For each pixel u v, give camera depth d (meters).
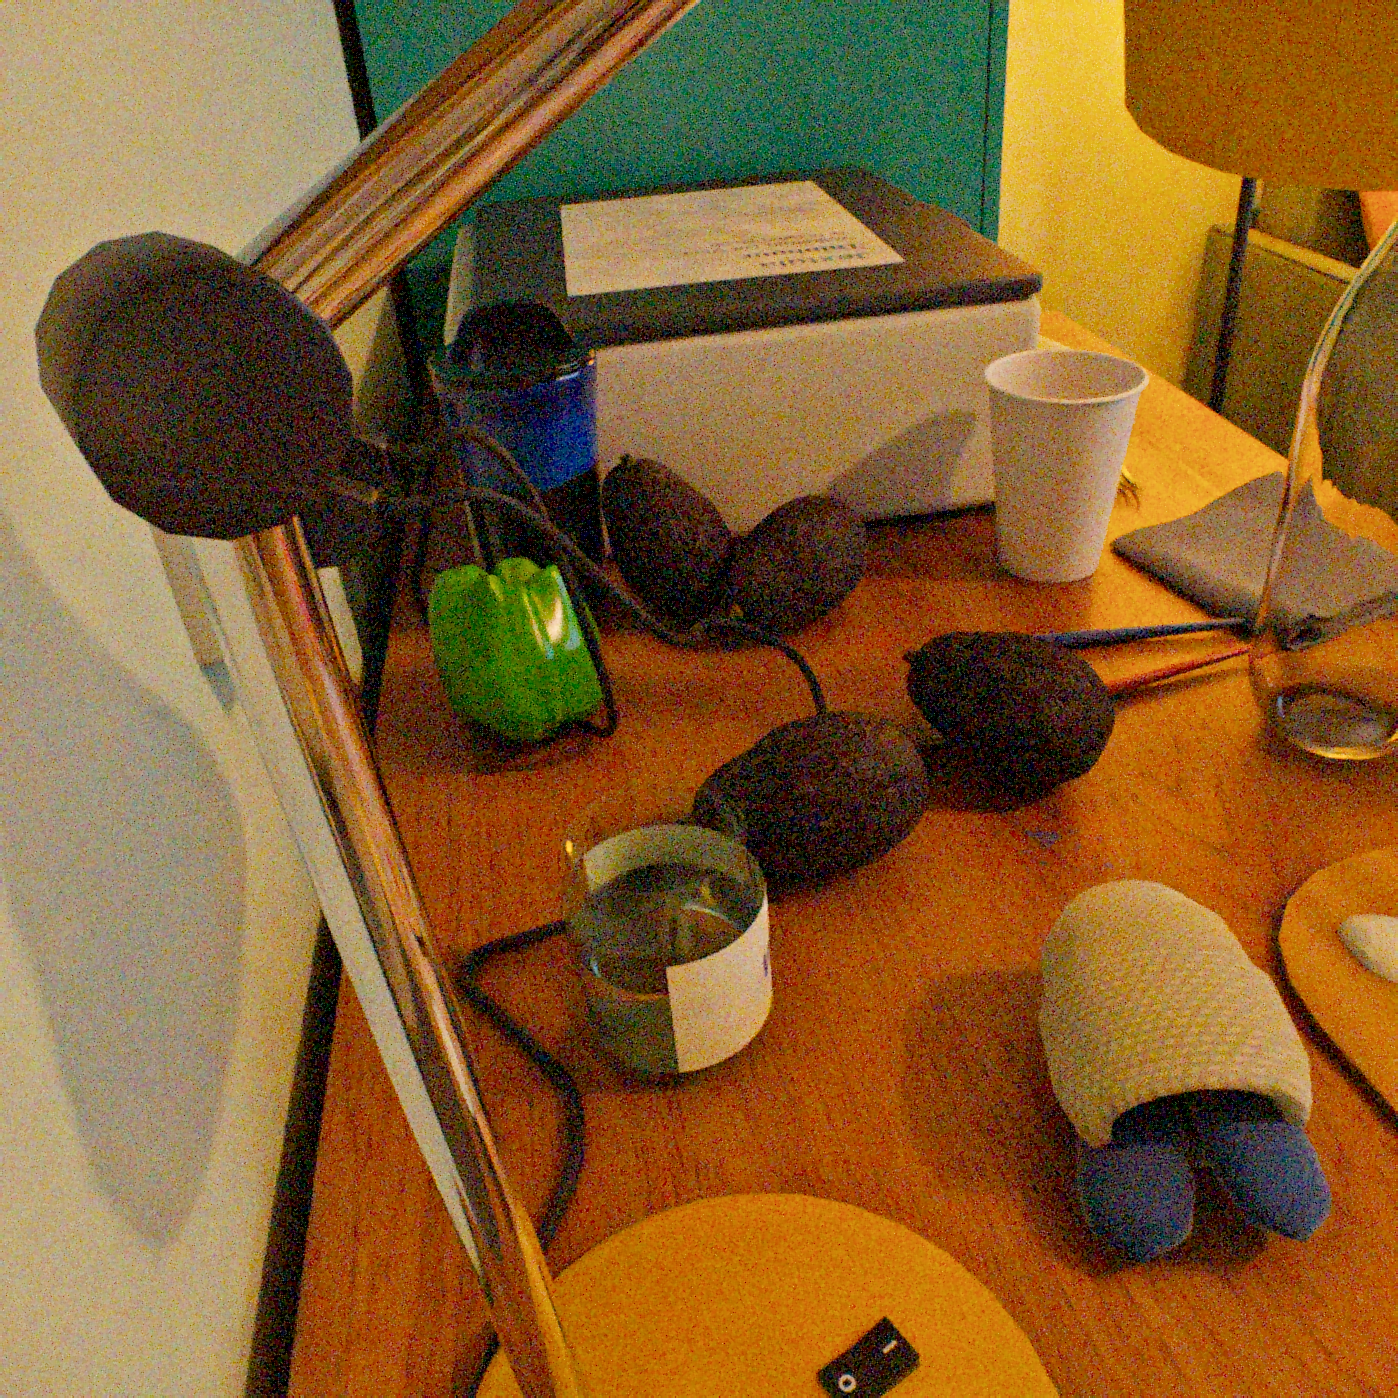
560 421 0.603
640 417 0.692
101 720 0.319
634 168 1.049
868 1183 0.370
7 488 0.282
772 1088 0.404
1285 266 1.849
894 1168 0.374
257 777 0.456
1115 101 1.948
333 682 0.124
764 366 0.687
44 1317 0.242
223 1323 0.337
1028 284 0.685
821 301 0.672
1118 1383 0.313
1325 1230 0.344
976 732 0.510
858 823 0.455
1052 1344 0.323
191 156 0.481
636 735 0.588
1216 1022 0.343
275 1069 0.424
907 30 1.021
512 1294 0.188
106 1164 0.282
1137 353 2.201
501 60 0.108
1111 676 0.601
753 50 1.012
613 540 0.652
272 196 0.628
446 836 0.532
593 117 1.021
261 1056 0.410
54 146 0.338
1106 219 2.054
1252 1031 0.343
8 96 0.310
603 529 0.670
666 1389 0.298
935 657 0.533
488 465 0.612
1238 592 0.638
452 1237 0.365
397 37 0.964
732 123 1.041
